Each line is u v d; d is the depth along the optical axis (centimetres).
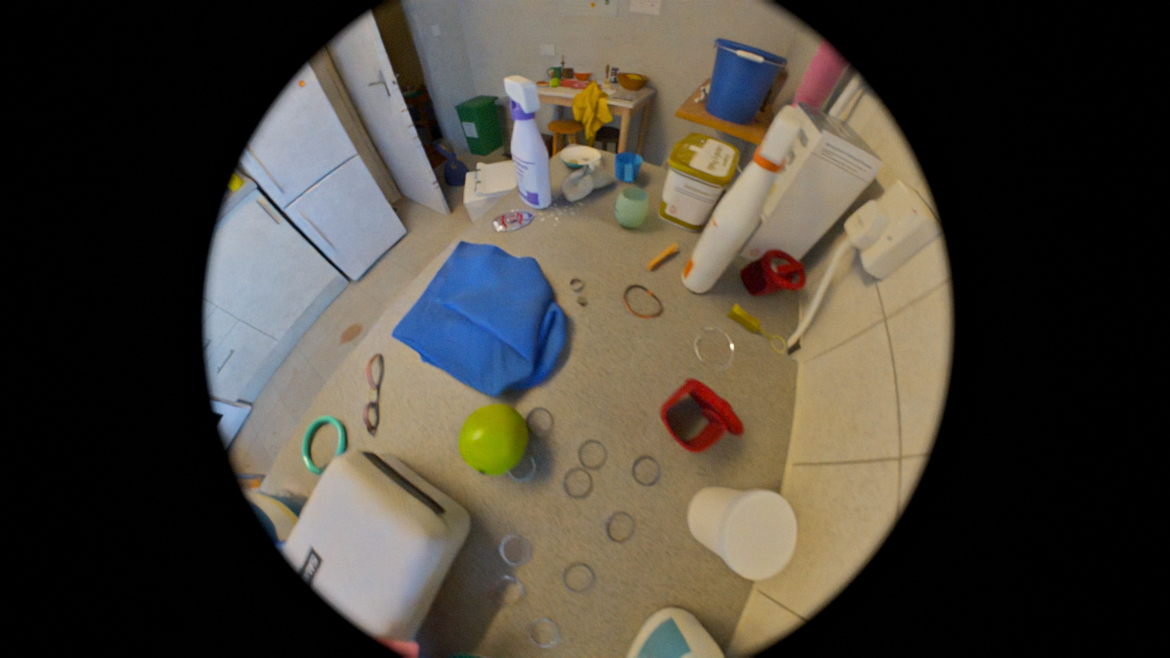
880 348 17.9
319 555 12.1
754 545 14.4
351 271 140.6
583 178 45.6
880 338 18.3
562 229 42.6
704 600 17.7
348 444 24.4
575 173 45.5
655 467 24.8
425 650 14.4
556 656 15.2
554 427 26.9
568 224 43.3
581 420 27.3
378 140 146.6
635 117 175.9
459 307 32.1
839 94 36.0
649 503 23.0
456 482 23.6
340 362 121.4
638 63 140.6
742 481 23.7
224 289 73.9
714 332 33.1
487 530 21.4
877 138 23.0
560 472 24.6
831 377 23.6
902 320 16.0
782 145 17.0
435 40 144.0
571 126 172.0
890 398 15.0
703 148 38.0
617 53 140.0
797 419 26.4
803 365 29.8
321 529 13.3
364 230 137.7
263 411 102.1
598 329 33.0
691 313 34.5
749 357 31.2
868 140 25.2
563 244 40.7
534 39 149.8
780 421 26.8
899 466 11.6
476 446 19.8
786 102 77.6
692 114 77.2
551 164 54.3
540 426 26.9
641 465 25.0
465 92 199.8
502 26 146.5
